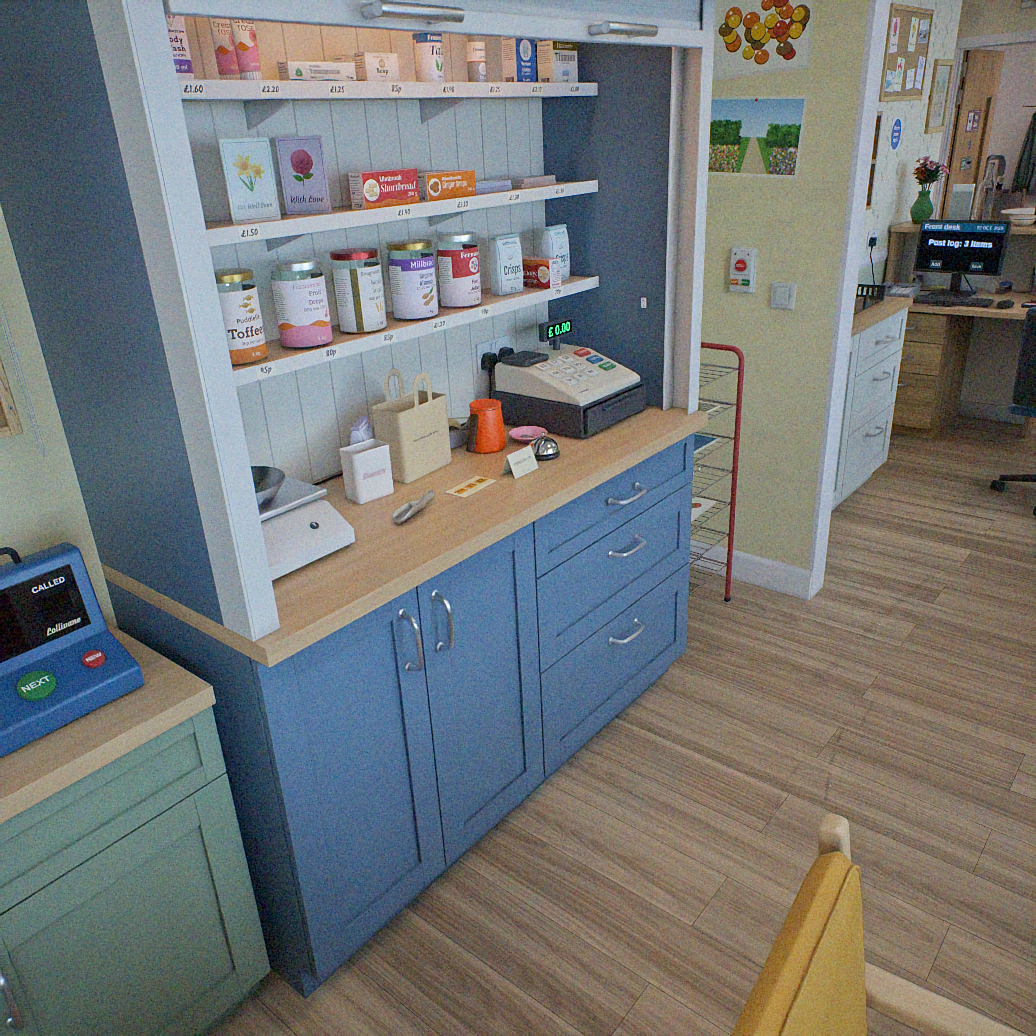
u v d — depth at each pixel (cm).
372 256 191.3
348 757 172.2
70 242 138.1
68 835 140.5
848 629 310.1
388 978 191.0
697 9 207.1
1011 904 201.5
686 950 193.8
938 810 228.8
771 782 240.9
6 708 139.0
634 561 244.9
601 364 247.0
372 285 192.8
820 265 285.7
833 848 104.6
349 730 170.6
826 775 242.5
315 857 170.3
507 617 203.3
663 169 229.2
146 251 124.6
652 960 191.9
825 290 287.4
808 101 271.2
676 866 215.4
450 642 181.3
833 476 318.9
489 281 245.8
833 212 277.6
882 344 386.5
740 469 330.7
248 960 176.6
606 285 252.6
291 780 160.6
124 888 150.9
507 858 220.3
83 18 114.6
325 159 195.3
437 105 208.8
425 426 209.9
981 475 433.1
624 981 187.5
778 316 300.6
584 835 226.1
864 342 367.6
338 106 194.9
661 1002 182.8
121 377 143.1
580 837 225.5
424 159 217.4
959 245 463.0
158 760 150.2
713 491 341.8
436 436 214.1
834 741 255.4
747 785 240.2
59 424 165.1
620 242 244.8
